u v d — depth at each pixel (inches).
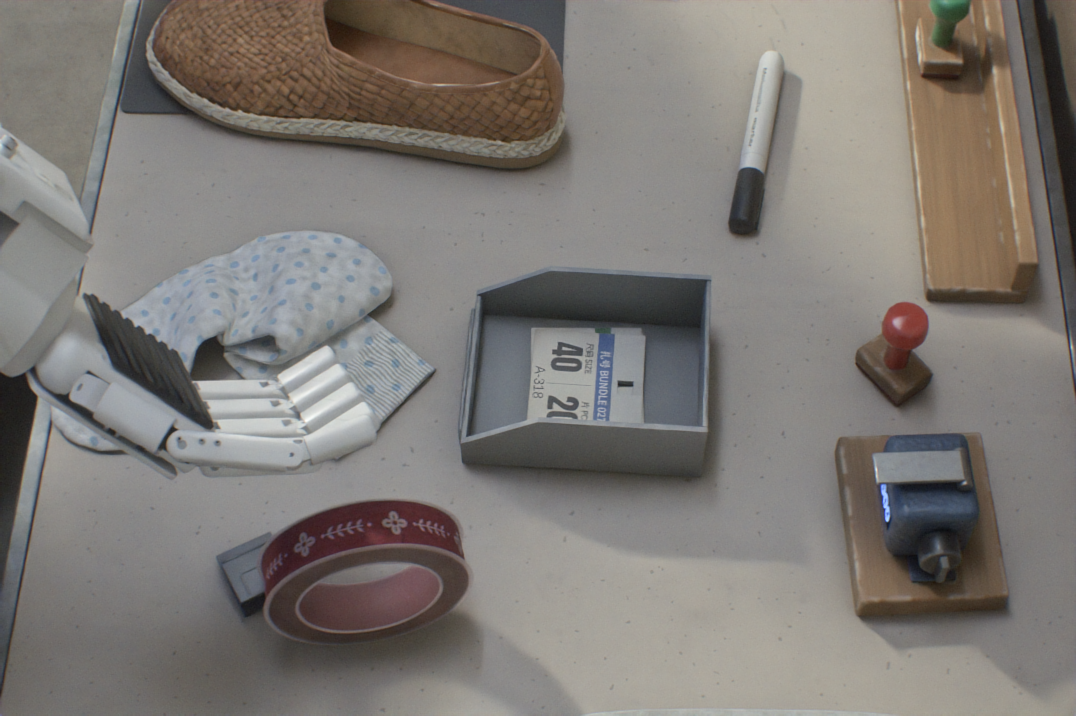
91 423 31.17
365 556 34.95
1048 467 40.32
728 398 41.24
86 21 88.70
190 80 44.53
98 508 39.65
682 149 45.05
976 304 42.65
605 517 39.62
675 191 44.35
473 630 38.19
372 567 38.95
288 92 43.85
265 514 39.61
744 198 43.48
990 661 37.83
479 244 43.48
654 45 46.88
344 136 44.63
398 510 35.32
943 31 44.97
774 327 42.27
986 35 45.24
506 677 37.63
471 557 39.09
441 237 43.58
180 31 44.59
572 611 38.43
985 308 42.59
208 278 41.74
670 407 40.92
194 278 42.16
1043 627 38.24
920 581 37.98
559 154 44.94
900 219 43.95
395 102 43.42
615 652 37.94
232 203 44.10
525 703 37.32
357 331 41.83
